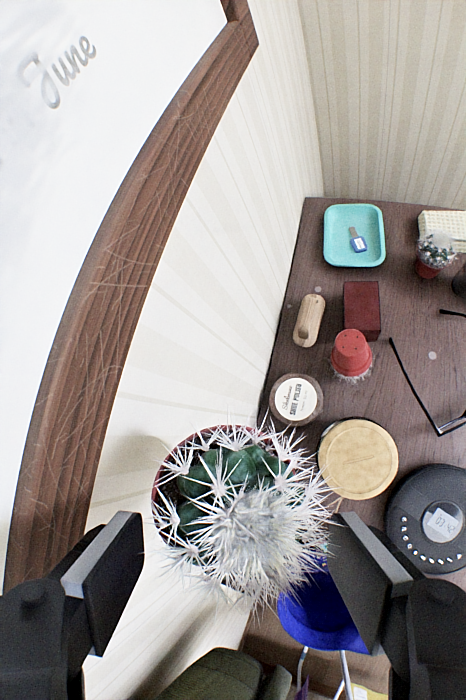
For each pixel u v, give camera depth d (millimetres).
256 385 393
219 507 67
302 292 446
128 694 178
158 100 111
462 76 313
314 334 398
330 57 368
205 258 208
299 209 473
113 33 76
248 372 350
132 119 101
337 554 72
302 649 874
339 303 421
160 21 93
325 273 442
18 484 83
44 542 85
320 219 471
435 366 351
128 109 97
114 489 152
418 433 338
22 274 78
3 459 78
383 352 382
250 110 227
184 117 118
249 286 304
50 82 64
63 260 91
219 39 130
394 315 389
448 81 332
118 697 163
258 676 230
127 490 163
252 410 396
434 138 451
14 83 55
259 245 312
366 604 50
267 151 286
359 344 307
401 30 285
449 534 269
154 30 93
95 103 83
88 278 95
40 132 69
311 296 414
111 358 111
